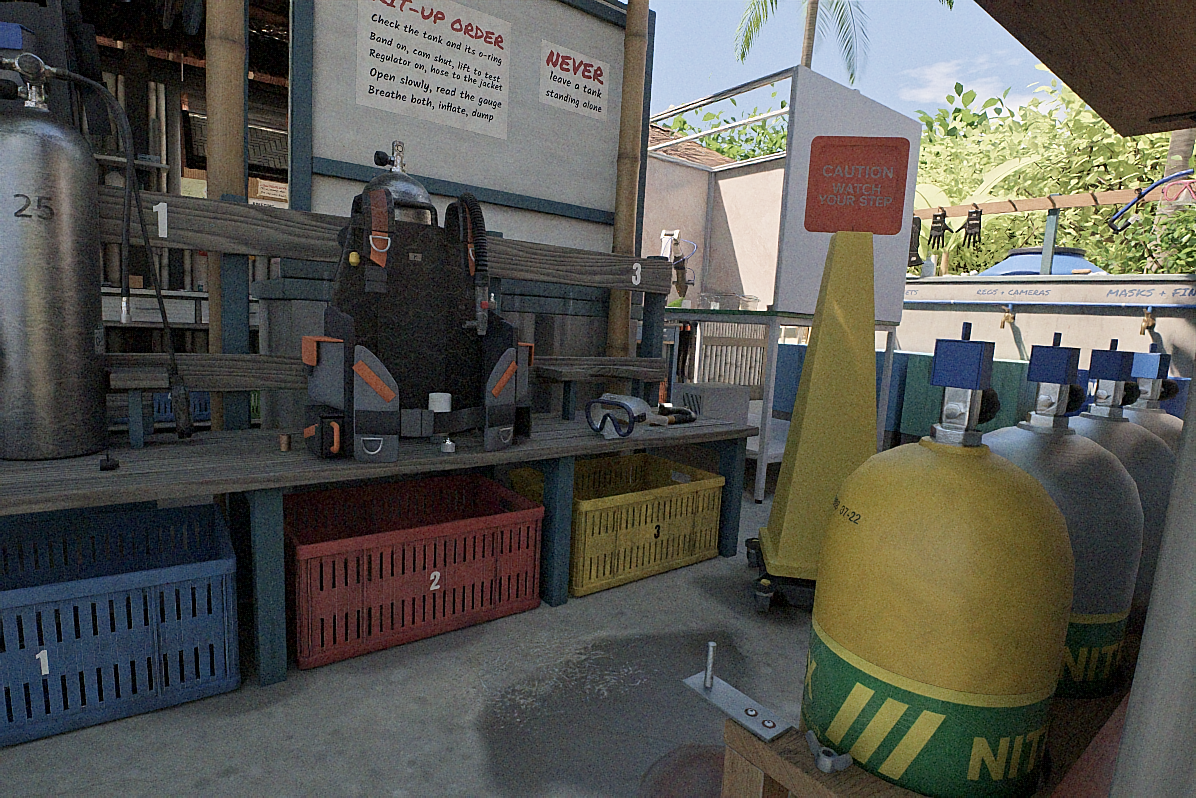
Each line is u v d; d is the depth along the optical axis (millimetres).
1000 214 8178
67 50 1500
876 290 3000
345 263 1378
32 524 1265
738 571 1953
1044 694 425
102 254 3206
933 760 427
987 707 415
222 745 1045
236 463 1200
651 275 2231
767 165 3835
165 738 1050
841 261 1619
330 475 1214
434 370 1531
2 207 1053
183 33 2985
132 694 1093
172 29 2926
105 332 3155
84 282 1153
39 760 973
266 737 1074
